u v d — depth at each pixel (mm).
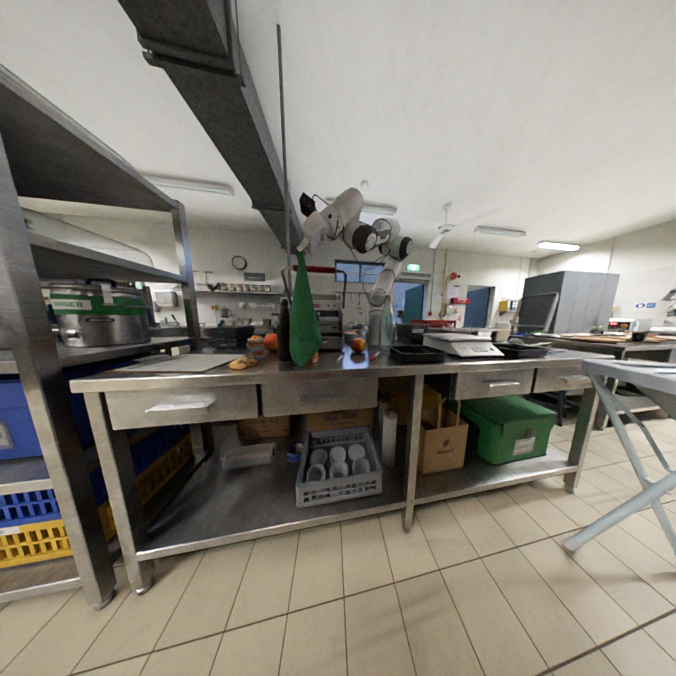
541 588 538
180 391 450
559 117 1350
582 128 1426
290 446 887
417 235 3283
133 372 456
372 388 549
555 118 1357
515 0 858
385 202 2359
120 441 459
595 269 3519
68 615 483
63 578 467
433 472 761
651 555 615
